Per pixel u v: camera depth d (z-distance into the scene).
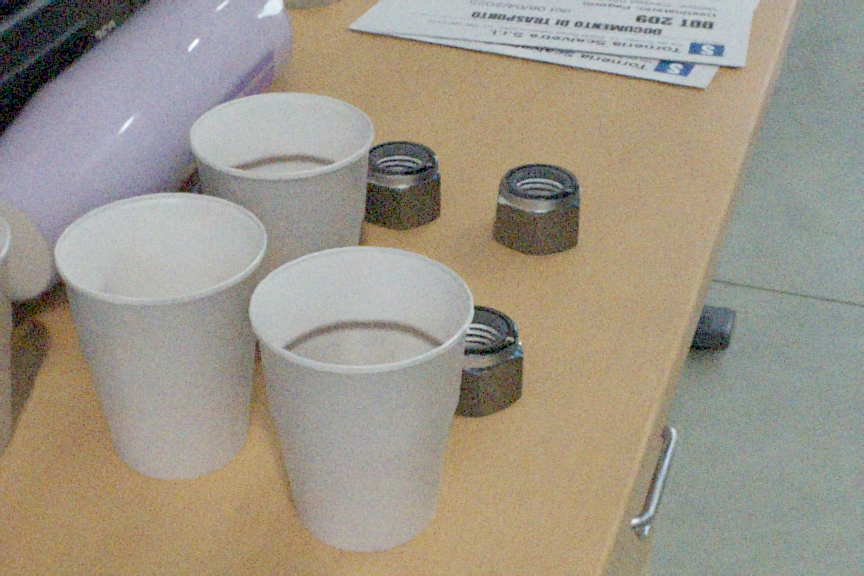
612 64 0.824
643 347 0.595
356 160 0.558
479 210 0.688
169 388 0.496
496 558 0.492
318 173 0.546
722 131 0.759
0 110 0.656
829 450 1.728
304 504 0.491
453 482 0.524
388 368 0.442
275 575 0.484
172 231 0.534
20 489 0.519
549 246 0.653
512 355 0.552
